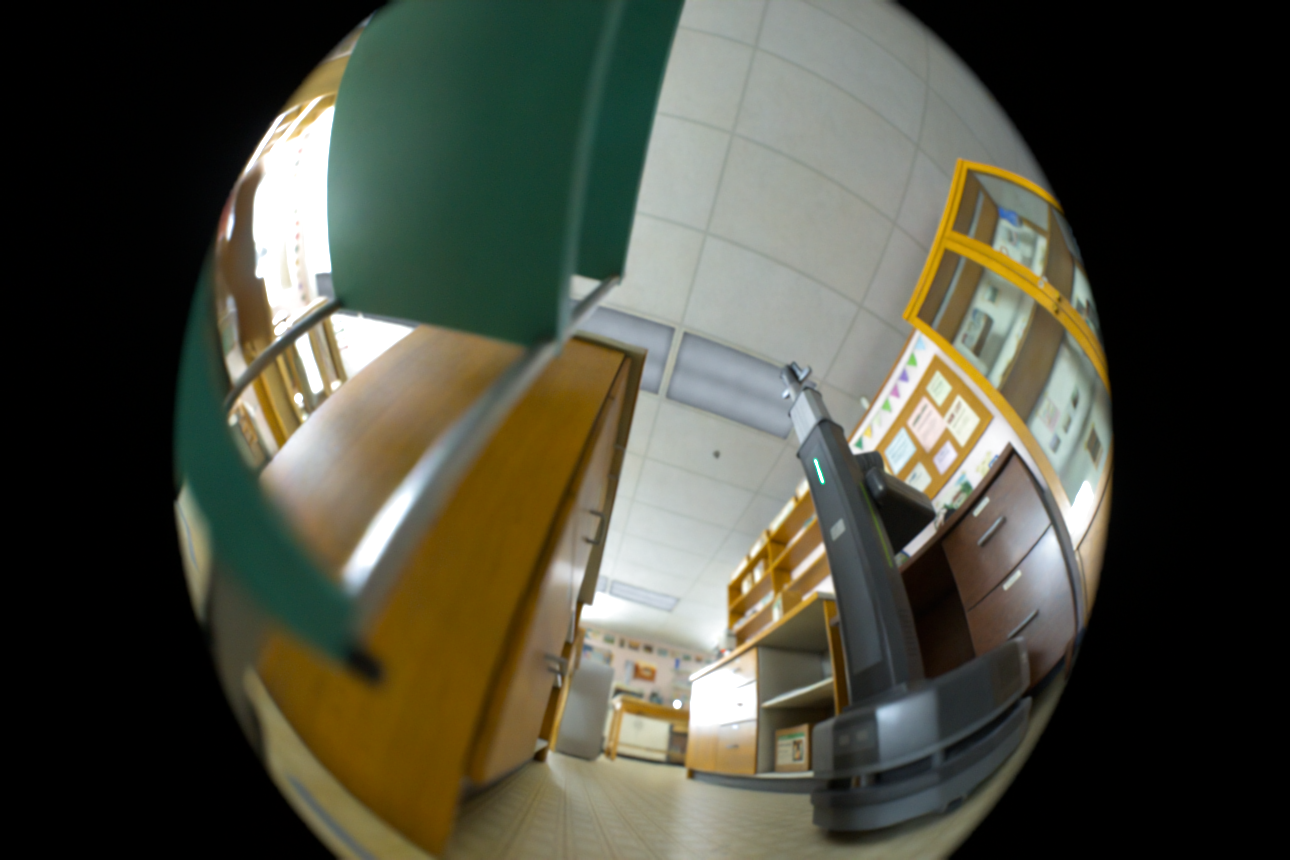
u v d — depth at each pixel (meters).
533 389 0.552
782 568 2.453
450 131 0.198
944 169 0.862
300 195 1.304
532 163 0.226
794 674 1.605
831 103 0.959
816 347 1.956
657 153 1.420
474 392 0.509
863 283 1.596
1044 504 0.318
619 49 0.310
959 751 0.151
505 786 0.463
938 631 0.876
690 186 1.516
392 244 0.282
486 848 0.159
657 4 0.229
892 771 0.232
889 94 0.726
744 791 1.156
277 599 0.052
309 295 2.234
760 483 2.836
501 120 0.196
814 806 0.327
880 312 1.668
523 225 0.267
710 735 1.817
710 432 2.592
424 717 0.188
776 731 1.302
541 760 1.071
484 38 0.125
